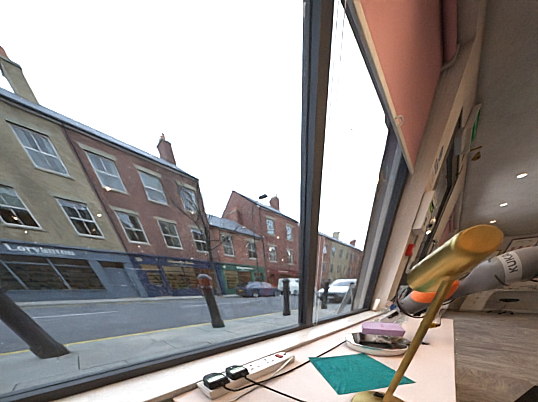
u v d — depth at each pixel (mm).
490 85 1025
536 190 2144
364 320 1191
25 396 314
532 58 904
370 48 498
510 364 1533
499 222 3210
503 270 522
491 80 1000
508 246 4120
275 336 764
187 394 385
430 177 1062
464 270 177
